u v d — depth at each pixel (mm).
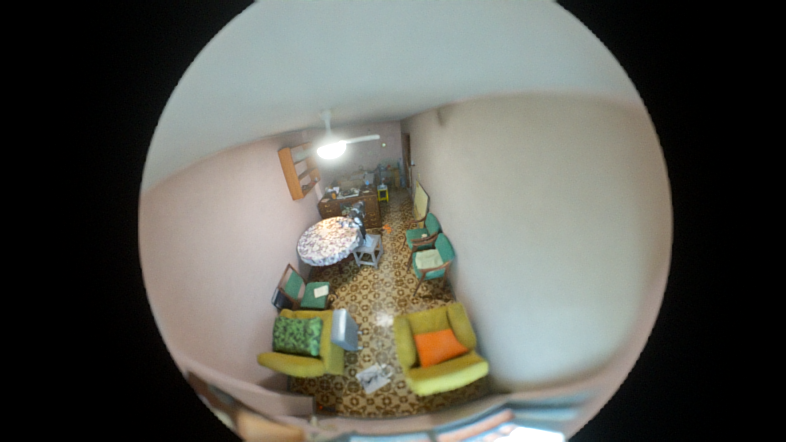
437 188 2509
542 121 517
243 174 1194
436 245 2413
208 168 658
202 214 631
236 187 1094
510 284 1004
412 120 3355
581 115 286
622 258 207
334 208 3415
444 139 1863
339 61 352
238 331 763
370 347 1696
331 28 157
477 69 454
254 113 514
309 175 3129
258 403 330
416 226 3911
